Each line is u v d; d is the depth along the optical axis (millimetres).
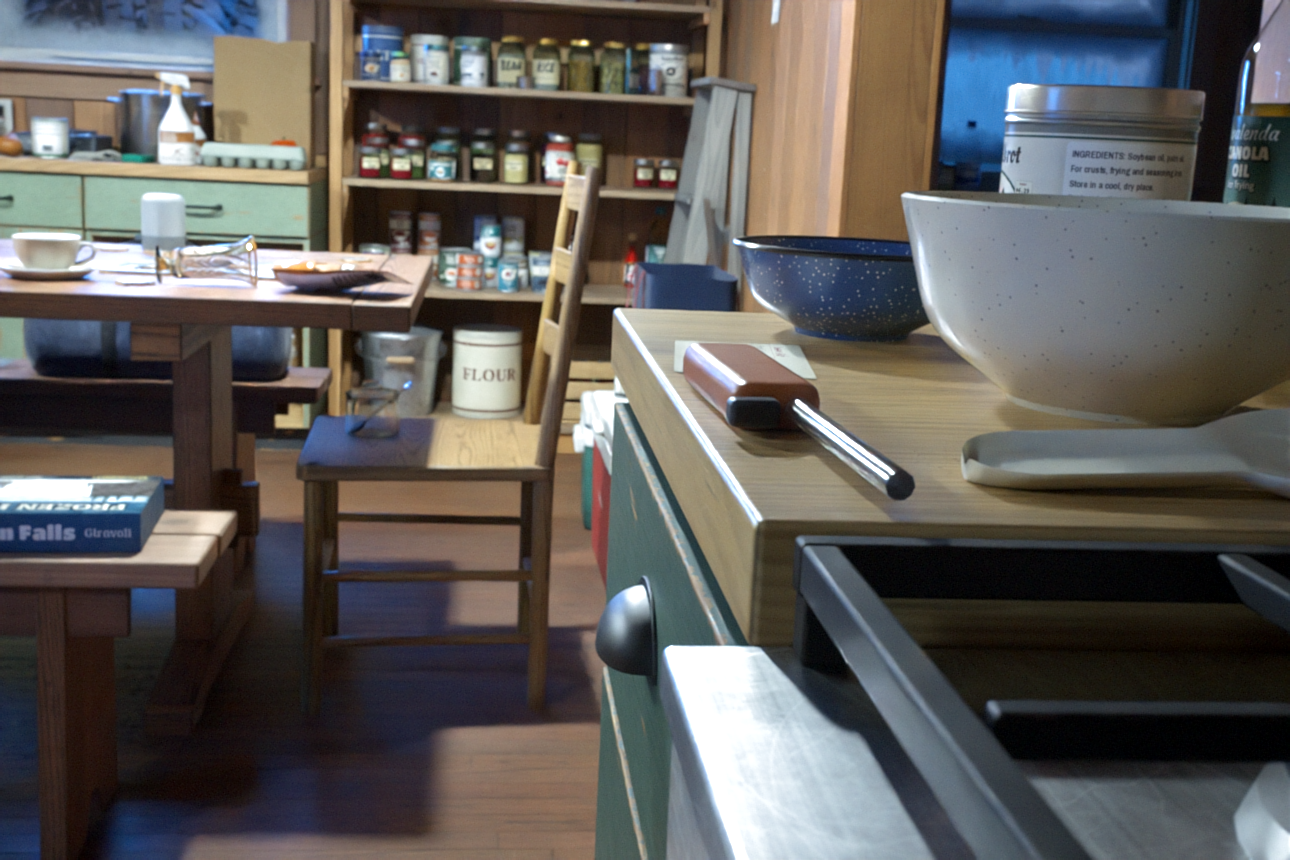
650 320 1017
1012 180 986
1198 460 578
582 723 2690
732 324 1017
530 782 2438
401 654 2996
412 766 2477
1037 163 964
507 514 4122
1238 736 342
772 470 571
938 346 954
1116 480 550
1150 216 634
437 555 3697
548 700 2792
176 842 2184
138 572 2001
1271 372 680
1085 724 338
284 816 2280
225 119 4769
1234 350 660
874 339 960
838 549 465
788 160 3730
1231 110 5352
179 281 2521
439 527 3956
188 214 4543
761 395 638
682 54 4821
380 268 2936
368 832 2241
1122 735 339
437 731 2624
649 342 909
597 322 5267
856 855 352
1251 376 677
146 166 4483
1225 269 641
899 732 355
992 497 544
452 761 2504
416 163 4858
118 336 3296
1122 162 941
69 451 4625
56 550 2022
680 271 3637
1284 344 668
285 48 4748
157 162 4696
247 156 4545
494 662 2976
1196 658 503
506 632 3157
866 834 362
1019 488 557
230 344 2869
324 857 2160
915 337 994
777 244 1045
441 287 4900
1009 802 290
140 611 3181
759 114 4155
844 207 3091
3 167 4443
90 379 3325
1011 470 566
